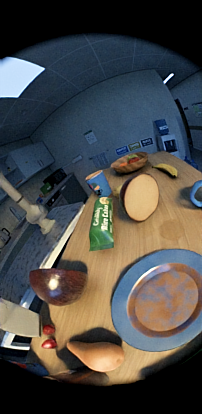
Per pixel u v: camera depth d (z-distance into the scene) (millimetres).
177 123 1150
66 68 354
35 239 493
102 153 2032
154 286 130
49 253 352
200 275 84
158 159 521
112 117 1504
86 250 288
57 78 512
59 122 1710
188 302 69
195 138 1879
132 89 942
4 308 79
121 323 92
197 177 251
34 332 66
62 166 2524
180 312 64
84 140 1967
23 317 86
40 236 489
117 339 72
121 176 573
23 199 396
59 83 651
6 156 1283
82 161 2336
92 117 1570
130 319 94
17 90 349
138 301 122
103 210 290
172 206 244
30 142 2052
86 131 1814
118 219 324
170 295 100
